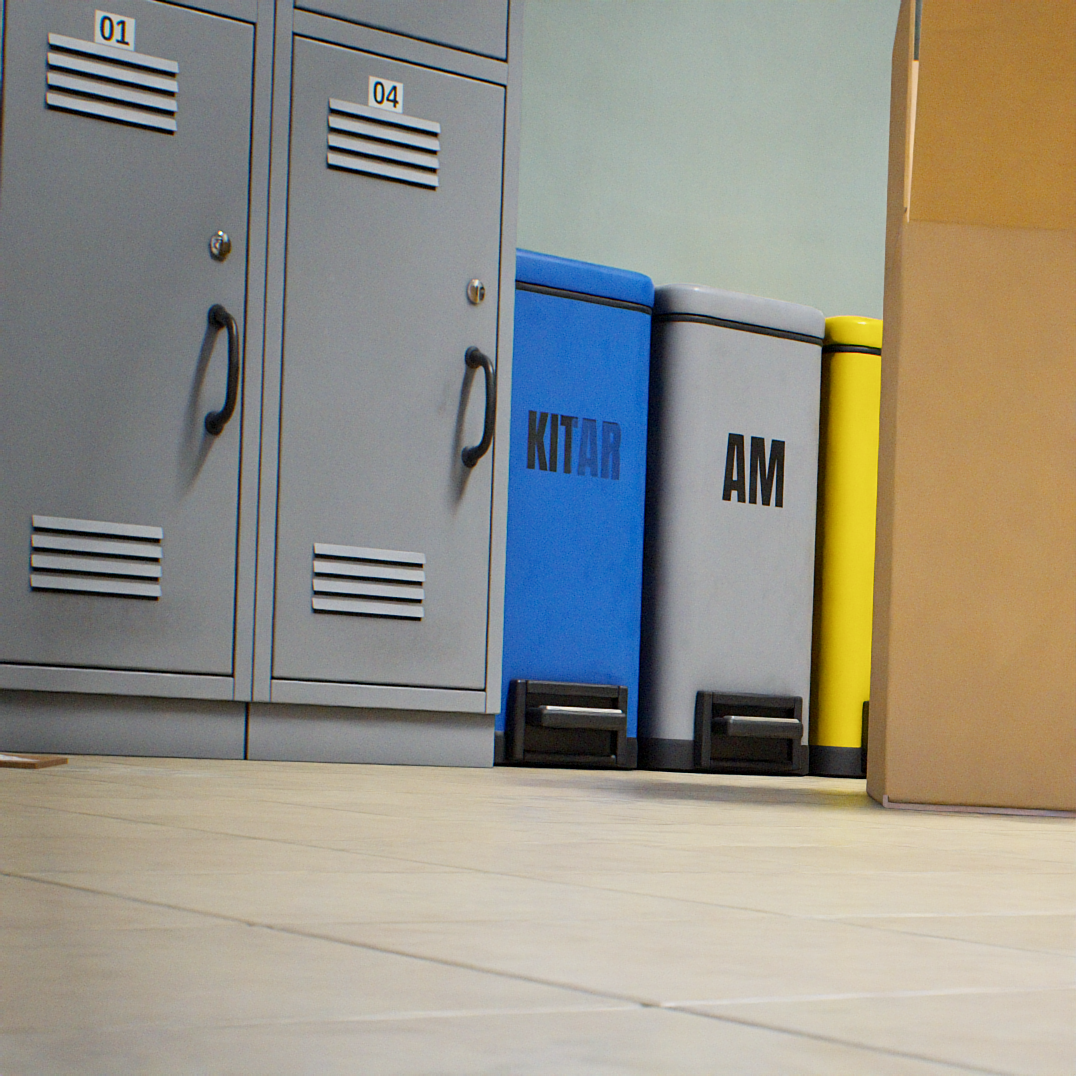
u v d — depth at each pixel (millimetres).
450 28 2697
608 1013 548
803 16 3609
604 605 2973
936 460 2083
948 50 1994
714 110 3507
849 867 1174
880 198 3717
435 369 2696
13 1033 473
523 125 3297
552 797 1928
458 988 582
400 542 2673
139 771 2037
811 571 3193
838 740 3236
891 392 2197
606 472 2969
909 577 2082
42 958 599
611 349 2970
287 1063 448
